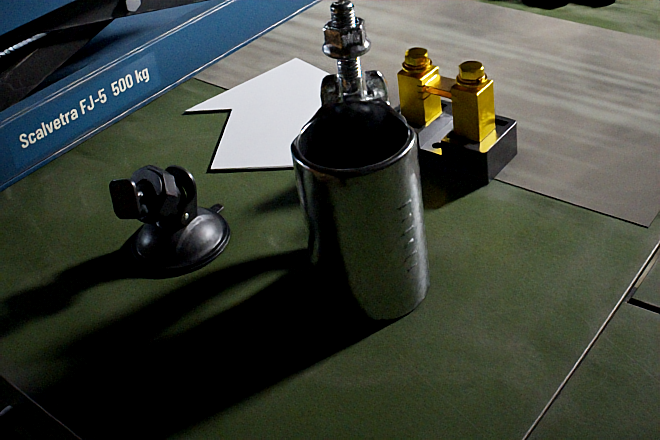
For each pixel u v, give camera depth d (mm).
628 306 406
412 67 510
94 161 544
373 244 386
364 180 372
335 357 389
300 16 717
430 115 523
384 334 401
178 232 451
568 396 360
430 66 513
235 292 431
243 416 360
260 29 687
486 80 495
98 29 599
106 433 352
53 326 411
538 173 506
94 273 447
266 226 478
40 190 517
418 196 399
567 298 414
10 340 402
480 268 438
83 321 414
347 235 383
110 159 545
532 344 389
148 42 601
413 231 399
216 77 633
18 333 407
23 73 554
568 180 498
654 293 412
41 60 564
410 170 387
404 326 405
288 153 538
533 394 363
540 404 358
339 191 373
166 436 350
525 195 489
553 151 525
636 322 396
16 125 519
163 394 372
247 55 662
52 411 362
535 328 398
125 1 595
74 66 655
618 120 550
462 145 497
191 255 449
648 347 382
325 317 413
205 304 424
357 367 383
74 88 551
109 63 576
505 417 353
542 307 410
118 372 384
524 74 610
